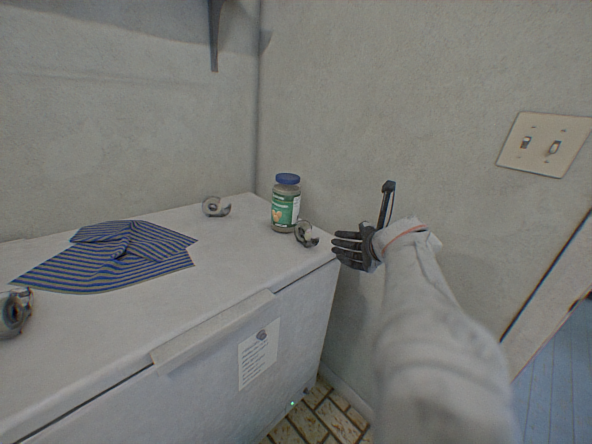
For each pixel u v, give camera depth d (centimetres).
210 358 56.4
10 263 58.2
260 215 93.5
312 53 83.4
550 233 53.7
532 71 49.4
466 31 54.8
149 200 93.2
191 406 58.3
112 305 50.4
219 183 111.3
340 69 77.9
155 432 53.0
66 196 75.9
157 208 96.4
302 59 86.9
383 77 69.5
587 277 50.8
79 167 75.4
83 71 68.2
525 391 130.8
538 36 47.7
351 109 78.8
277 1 87.9
